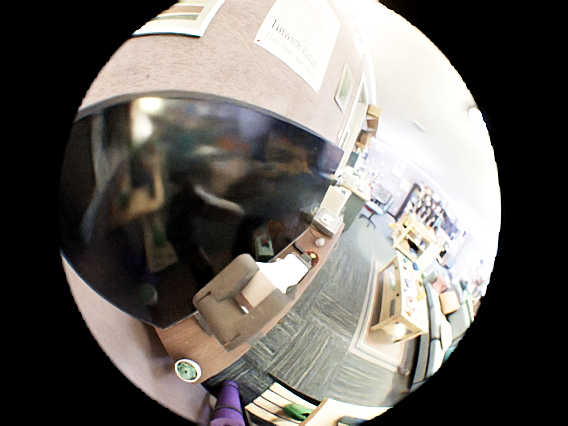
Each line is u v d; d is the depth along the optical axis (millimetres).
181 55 100
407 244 2039
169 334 221
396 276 1039
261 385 348
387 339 636
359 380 316
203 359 206
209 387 214
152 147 78
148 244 115
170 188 117
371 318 900
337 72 480
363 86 849
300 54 284
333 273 1376
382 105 1411
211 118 111
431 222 2918
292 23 152
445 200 2315
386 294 1054
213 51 142
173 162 106
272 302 128
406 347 438
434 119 595
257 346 616
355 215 1936
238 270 153
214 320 116
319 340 720
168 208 125
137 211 90
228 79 229
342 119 896
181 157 110
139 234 100
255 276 172
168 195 118
